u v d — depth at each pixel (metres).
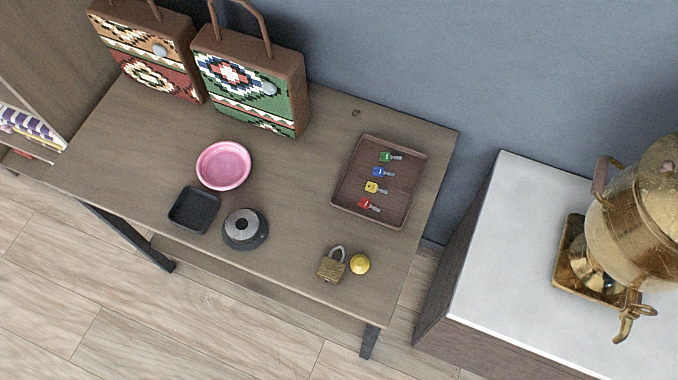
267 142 1.164
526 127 1.064
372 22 0.977
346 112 1.198
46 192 2.008
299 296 1.555
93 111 1.207
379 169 1.122
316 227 1.070
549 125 1.028
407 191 1.101
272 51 0.956
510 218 1.086
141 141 1.168
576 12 0.774
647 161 0.727
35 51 1.036
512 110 1.035
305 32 1.087
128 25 1.016
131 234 1.493
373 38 1.016
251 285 1.571
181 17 1.018
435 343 1.434
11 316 1.790
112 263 1.875
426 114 1.169
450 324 1.170
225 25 1.184
